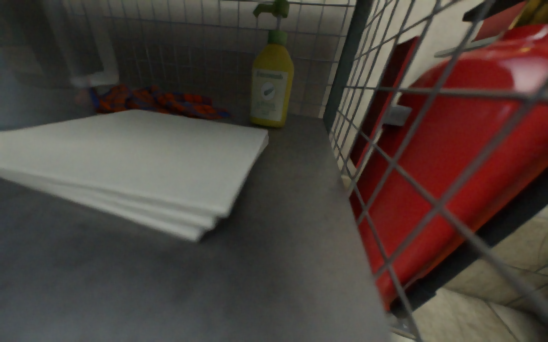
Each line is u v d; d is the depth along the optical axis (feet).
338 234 0.323
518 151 0.404
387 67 0.610
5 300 0.184
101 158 0.357
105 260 0.232
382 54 1.342
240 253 0.265
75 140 0.417
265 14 1.413
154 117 0.679
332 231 0.328
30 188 0.334
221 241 0.279
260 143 0.558
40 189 0.324
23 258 0.222
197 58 1.726
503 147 0.413
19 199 0.307
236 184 0.331
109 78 2.119
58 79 1.205
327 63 1.463
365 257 0.285
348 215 0.375
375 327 0.201
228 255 0.259
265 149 0.667
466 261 0.507
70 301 0.189
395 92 0.452
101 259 0.233
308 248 0.287
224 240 0.282
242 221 0.323
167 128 0.579
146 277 0.220
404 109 0.556
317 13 1.326
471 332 1.841
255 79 0.868
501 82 0.398
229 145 0.508
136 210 0.292
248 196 0.393
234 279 0.230
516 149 0.404
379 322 0.206
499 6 0.558
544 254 1.689
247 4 1.413
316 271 0.253
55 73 1.184
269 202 0.383
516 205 0.413
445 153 0.483
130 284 0.211
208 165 0.385
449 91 0.283
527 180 0.426
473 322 1.929
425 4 1.161
